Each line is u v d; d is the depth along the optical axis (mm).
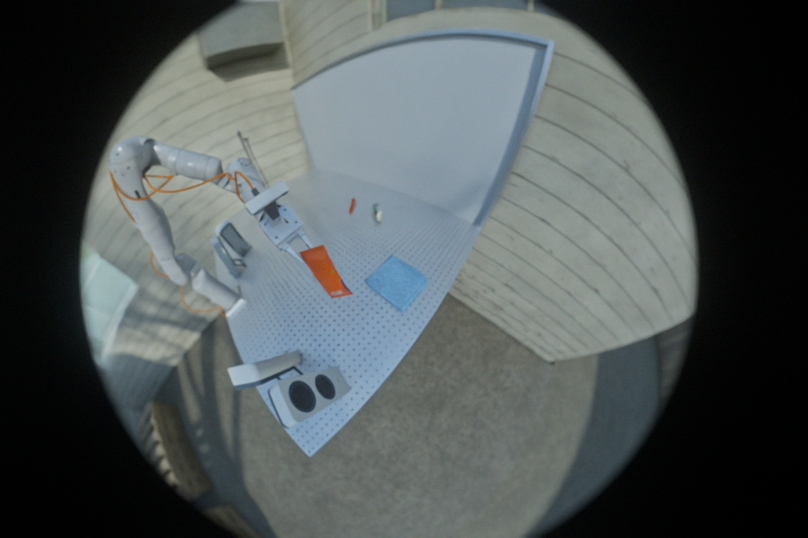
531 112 258
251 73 383
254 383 202
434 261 652
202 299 1059
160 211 136
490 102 330
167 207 473
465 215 809
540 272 687
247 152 796
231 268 561
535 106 231
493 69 219
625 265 248
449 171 685
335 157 1124
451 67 289
